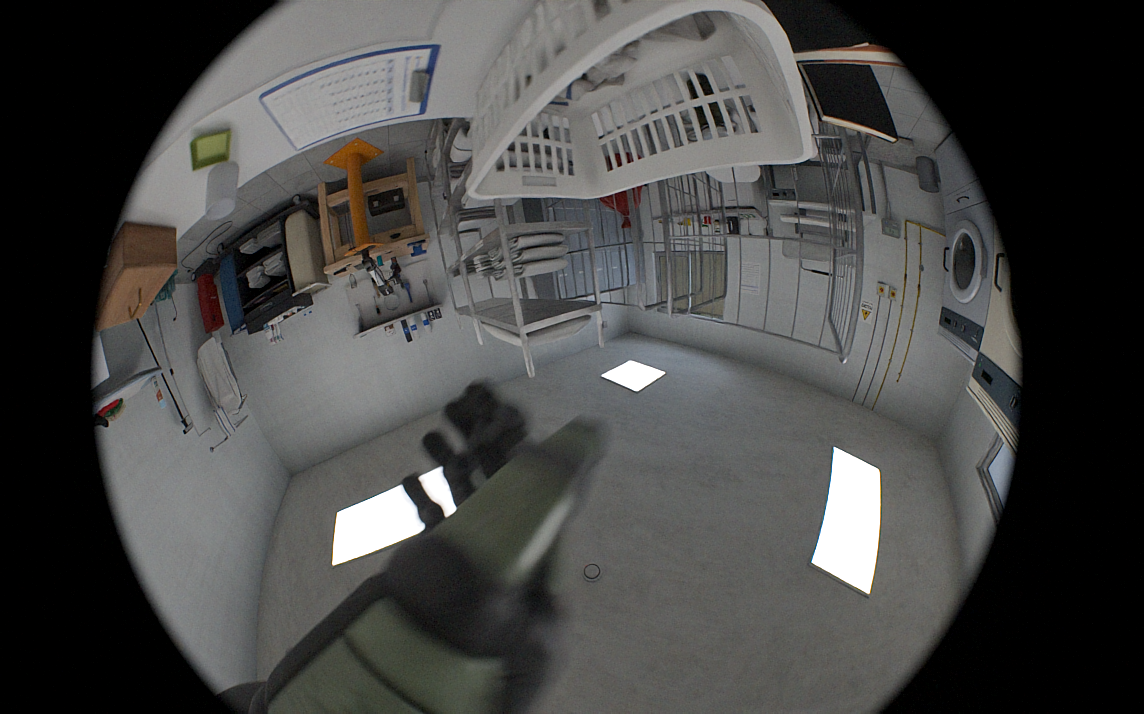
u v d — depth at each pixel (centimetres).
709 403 202.3
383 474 176.6
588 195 54.1
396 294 205.3
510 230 68.4
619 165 83.5
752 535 86.8
